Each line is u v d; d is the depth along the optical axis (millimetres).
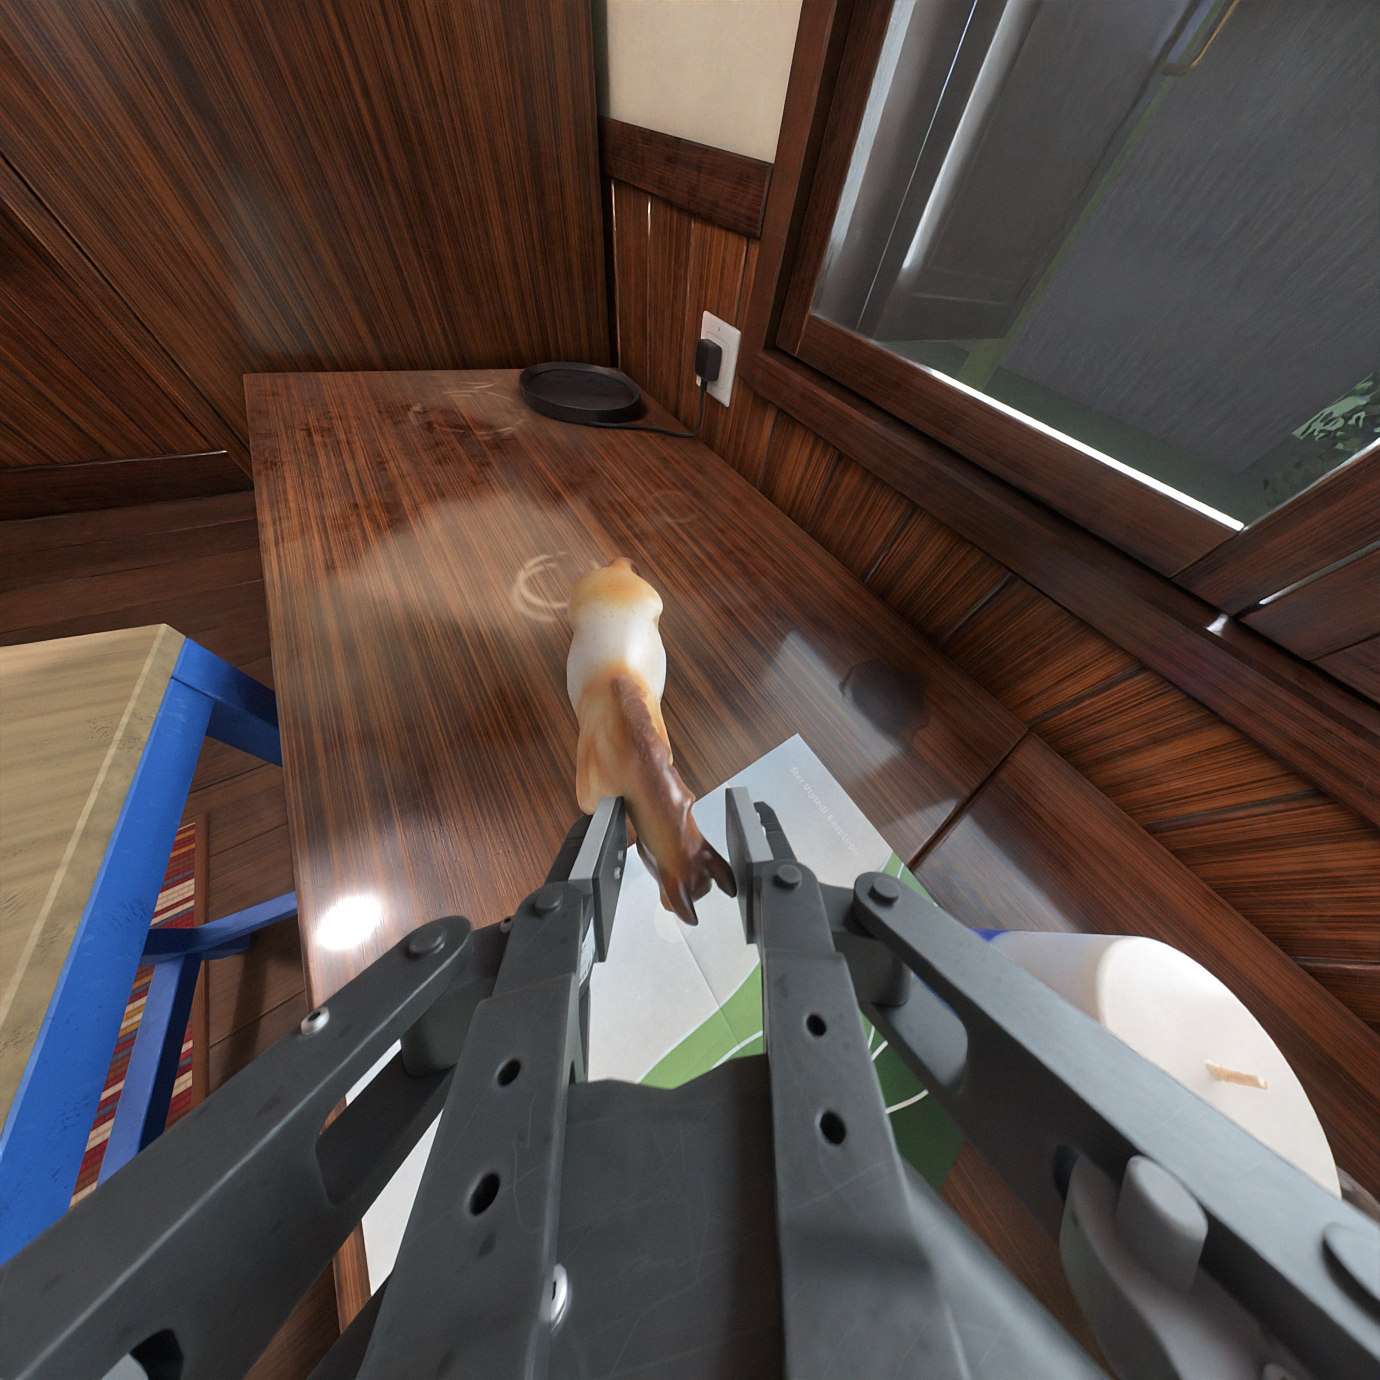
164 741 235
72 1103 161
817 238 358
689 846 100
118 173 355
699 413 548
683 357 563
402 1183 146
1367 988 251
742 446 531
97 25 311
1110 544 288
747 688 315
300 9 349
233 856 757
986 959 58
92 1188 521
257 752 331
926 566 383
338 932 184
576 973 57
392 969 58
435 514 372
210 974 659
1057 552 281
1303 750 224
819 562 441
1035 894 257
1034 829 286
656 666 181
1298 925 266
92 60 318
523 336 609
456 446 448
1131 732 300
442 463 423
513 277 554
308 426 419
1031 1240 166
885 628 393
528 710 269
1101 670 300
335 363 516
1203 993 134
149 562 1111
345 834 207
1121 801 324
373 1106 57
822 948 61
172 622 1017
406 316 522
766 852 86
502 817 226
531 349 627
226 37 340
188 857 740
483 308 560
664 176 452
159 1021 536
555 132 482
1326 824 238
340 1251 135
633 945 201
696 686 307
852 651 364
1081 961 141
